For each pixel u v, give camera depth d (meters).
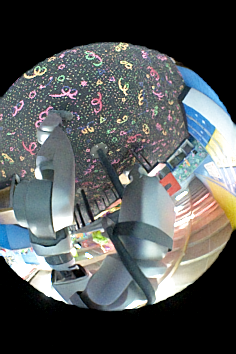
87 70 0.201
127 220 0.059
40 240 0.095
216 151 0.480
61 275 0.080
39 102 0.253
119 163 1.348
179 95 0.456
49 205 0.090
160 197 0.066
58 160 0.142
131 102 0.554
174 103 0.602
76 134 0.648
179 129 1.172
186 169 1.932
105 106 0.530
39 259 1.959
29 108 0.233
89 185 1.520
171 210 0.071
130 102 0.552
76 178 1.176
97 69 0.212
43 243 0.096
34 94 0.171
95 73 0.243
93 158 1.005
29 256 1.503
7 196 0.451
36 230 0.072
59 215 0.096
